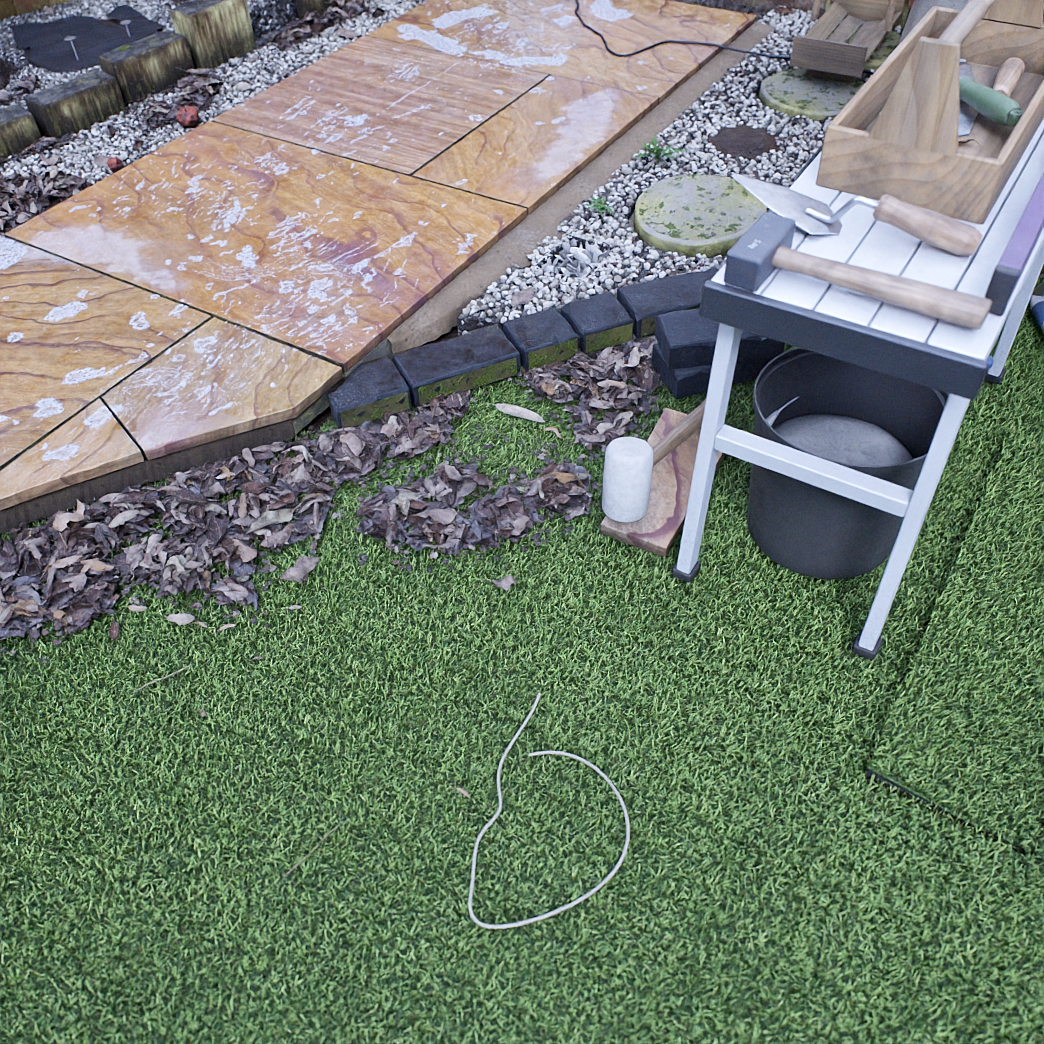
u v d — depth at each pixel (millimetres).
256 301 1828
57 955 1089
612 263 1927
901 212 1084
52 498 1540
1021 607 1373
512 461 1632
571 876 1143
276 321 1780
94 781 1250
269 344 1735
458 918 1106
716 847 1161
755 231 1070
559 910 1097
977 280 1061
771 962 1054
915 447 1400
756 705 1293
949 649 1319
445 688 1321
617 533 1470
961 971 1044
